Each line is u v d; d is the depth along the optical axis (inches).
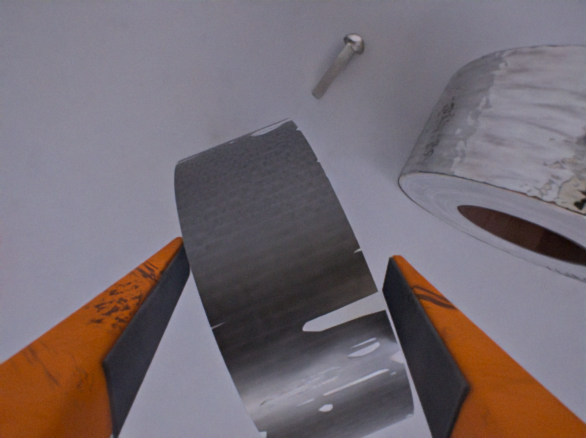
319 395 4.50
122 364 3.08
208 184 5.02
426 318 3.80
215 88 9.69
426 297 4.13
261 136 5.64
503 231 8.66
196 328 9.95
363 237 10.07
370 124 9.94
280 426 4.57
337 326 4.33
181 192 5.05
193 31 9.59
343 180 9.97
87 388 2.63
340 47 9.81
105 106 9.57
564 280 10.42
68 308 9.75
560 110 5.28
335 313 4.31
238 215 4.62
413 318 4.10
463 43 9.97
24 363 2.66
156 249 9.80
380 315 4.35
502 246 9.55
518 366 3.17
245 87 9.73
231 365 4.28
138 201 9.72
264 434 4.58
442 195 7.56
